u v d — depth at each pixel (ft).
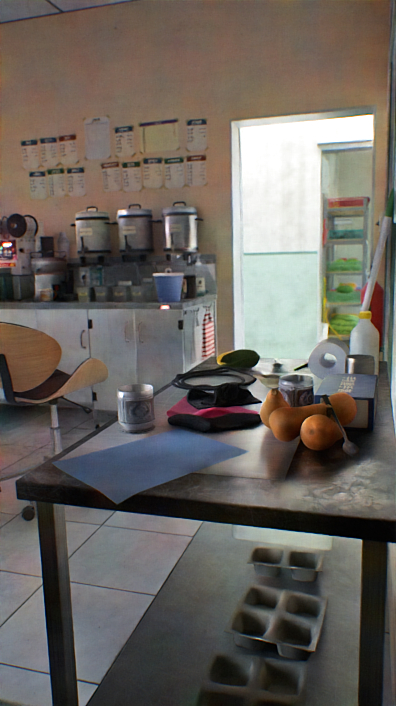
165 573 6.653
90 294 11.889
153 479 3.058
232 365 5.939
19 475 8.913
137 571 6.711
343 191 30.689
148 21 13.113
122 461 3.336
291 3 12.160
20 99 14.386
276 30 12.339
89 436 3.838
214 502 2.770
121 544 7.356
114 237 14.272
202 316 12.733
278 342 18.160
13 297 14.311
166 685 3.926
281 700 3.572
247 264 18.026
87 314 11.977
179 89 13.169
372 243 12.484
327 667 4.056
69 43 13.758
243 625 4.489
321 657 4.158
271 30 12.369
